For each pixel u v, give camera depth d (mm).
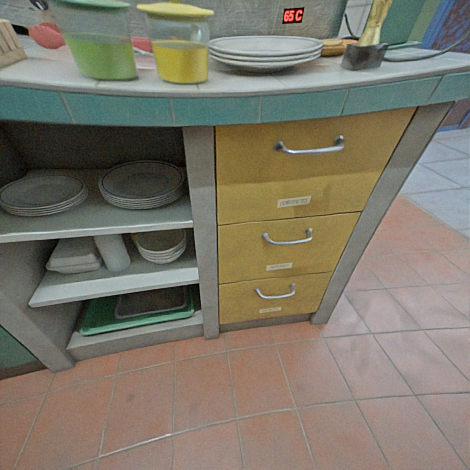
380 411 893
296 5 658
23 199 664
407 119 549
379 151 585
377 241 1507
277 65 478
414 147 595
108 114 418
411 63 518
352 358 1004
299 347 1023
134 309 1018
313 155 560
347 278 899
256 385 921
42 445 829
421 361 1016
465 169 2134
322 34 701
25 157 806
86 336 948
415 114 546
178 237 882
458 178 2036
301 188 612
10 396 922
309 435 835
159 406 878
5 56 428
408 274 1326
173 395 898
